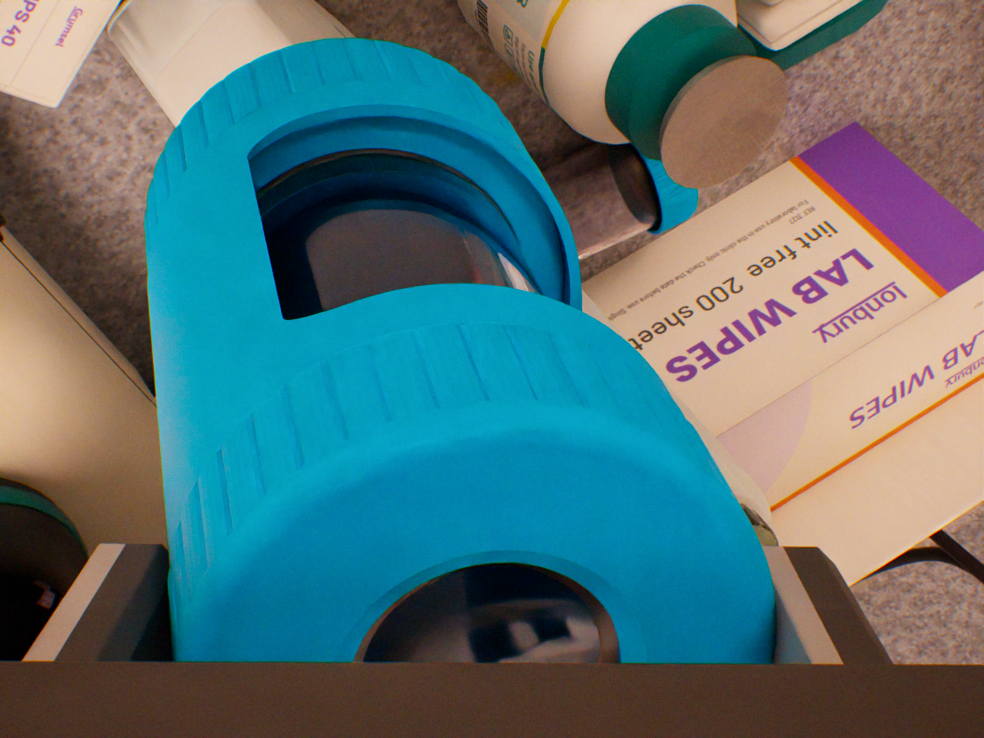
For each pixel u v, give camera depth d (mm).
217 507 185
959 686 145
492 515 179
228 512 183
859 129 619
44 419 446
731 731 138
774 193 610
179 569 191
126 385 475
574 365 189
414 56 276
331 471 175
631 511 182
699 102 438
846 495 596
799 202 605
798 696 143
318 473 175
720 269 594
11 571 438
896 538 580
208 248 233
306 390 188
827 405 575
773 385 562
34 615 447
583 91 458
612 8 447
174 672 146
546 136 552
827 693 144
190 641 181
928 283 573
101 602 191
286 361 196
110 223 489
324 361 192
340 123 255
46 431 449
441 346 188
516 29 469
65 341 449
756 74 442
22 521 440
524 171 260
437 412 176
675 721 140
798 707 142
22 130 457
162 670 147
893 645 807
